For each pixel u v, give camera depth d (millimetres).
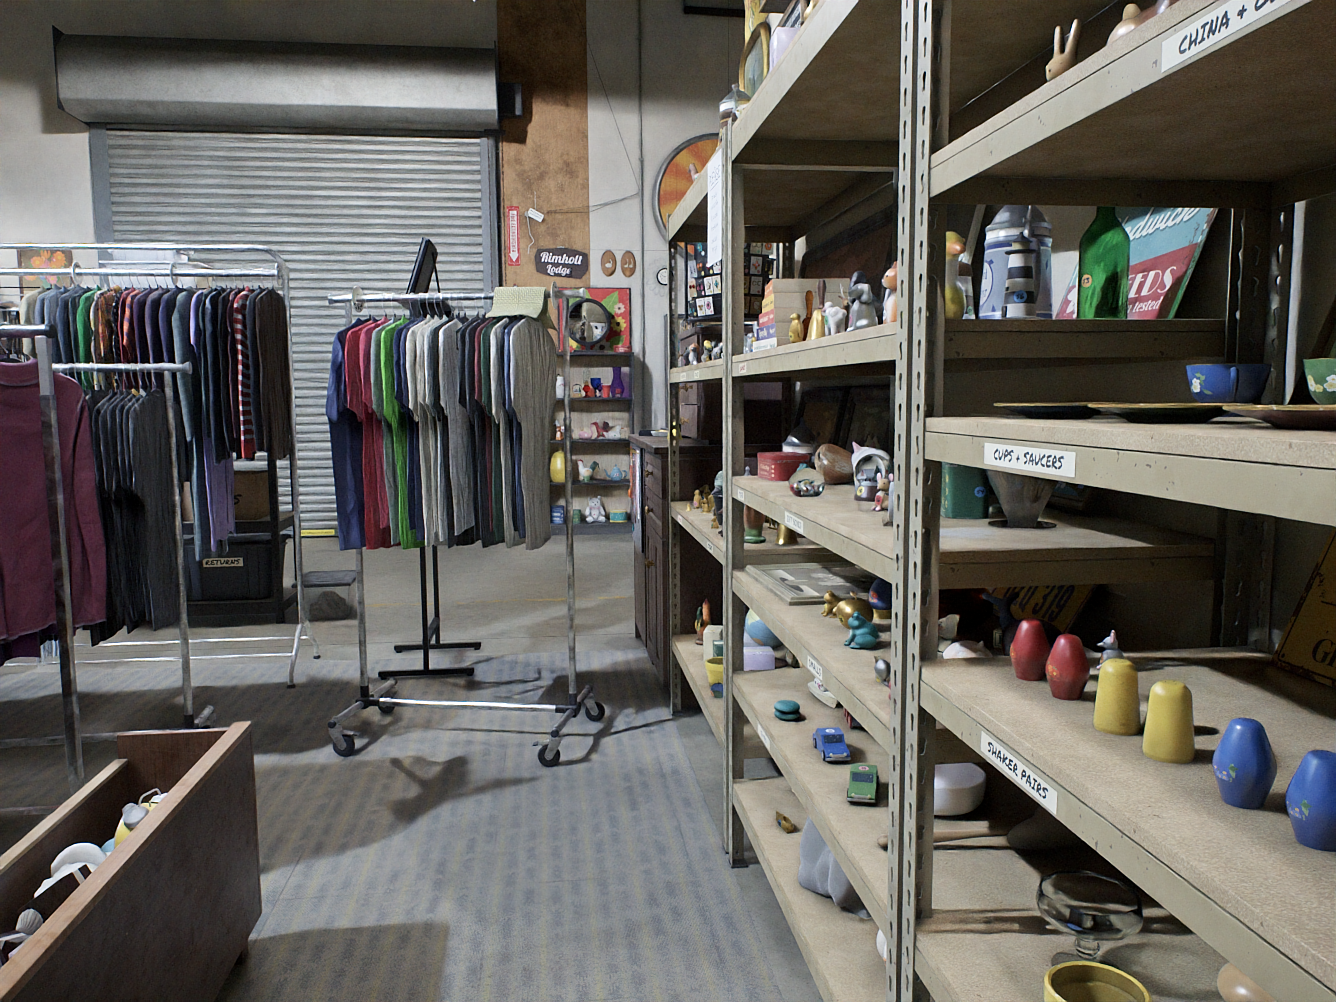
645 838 2694
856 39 1719
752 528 2628
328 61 7773
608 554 7509
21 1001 1182
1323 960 583
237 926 1985
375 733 3552
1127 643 1643
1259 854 714
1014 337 1242
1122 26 892
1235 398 1092
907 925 1266
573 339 8482
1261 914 634
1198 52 675
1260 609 1273
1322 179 1153
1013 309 1351
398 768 3215
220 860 1893
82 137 8073
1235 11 638
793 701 2143
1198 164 1132
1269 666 1199
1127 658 1240
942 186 1112
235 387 4004
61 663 2428
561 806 2908
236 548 5266
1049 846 1496
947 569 1264
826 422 3262
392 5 8253
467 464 3360
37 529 2427
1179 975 1152
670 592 3692
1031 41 1735
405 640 4908
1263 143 1038
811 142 2388
